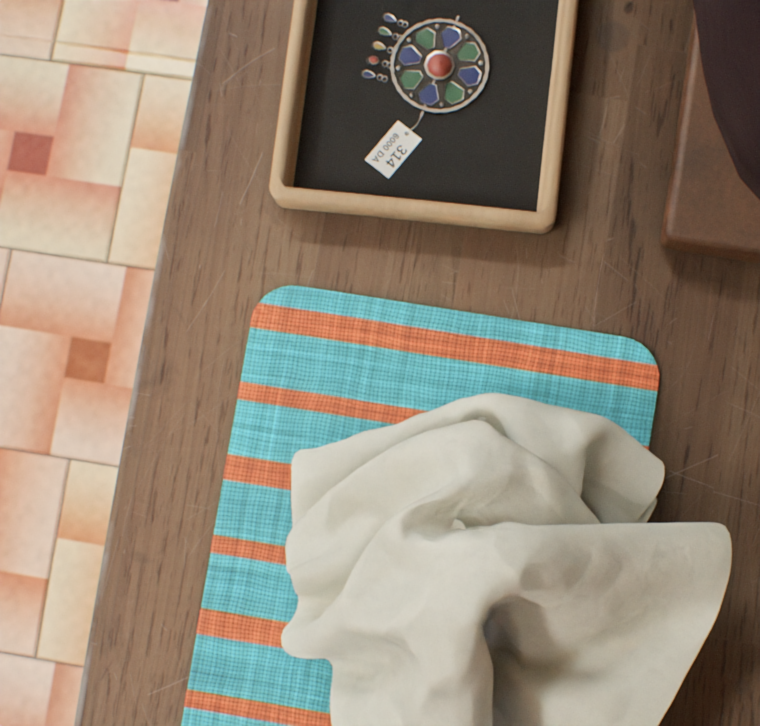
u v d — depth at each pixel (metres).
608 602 0.585
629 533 0.581
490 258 0.656
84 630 1.500
